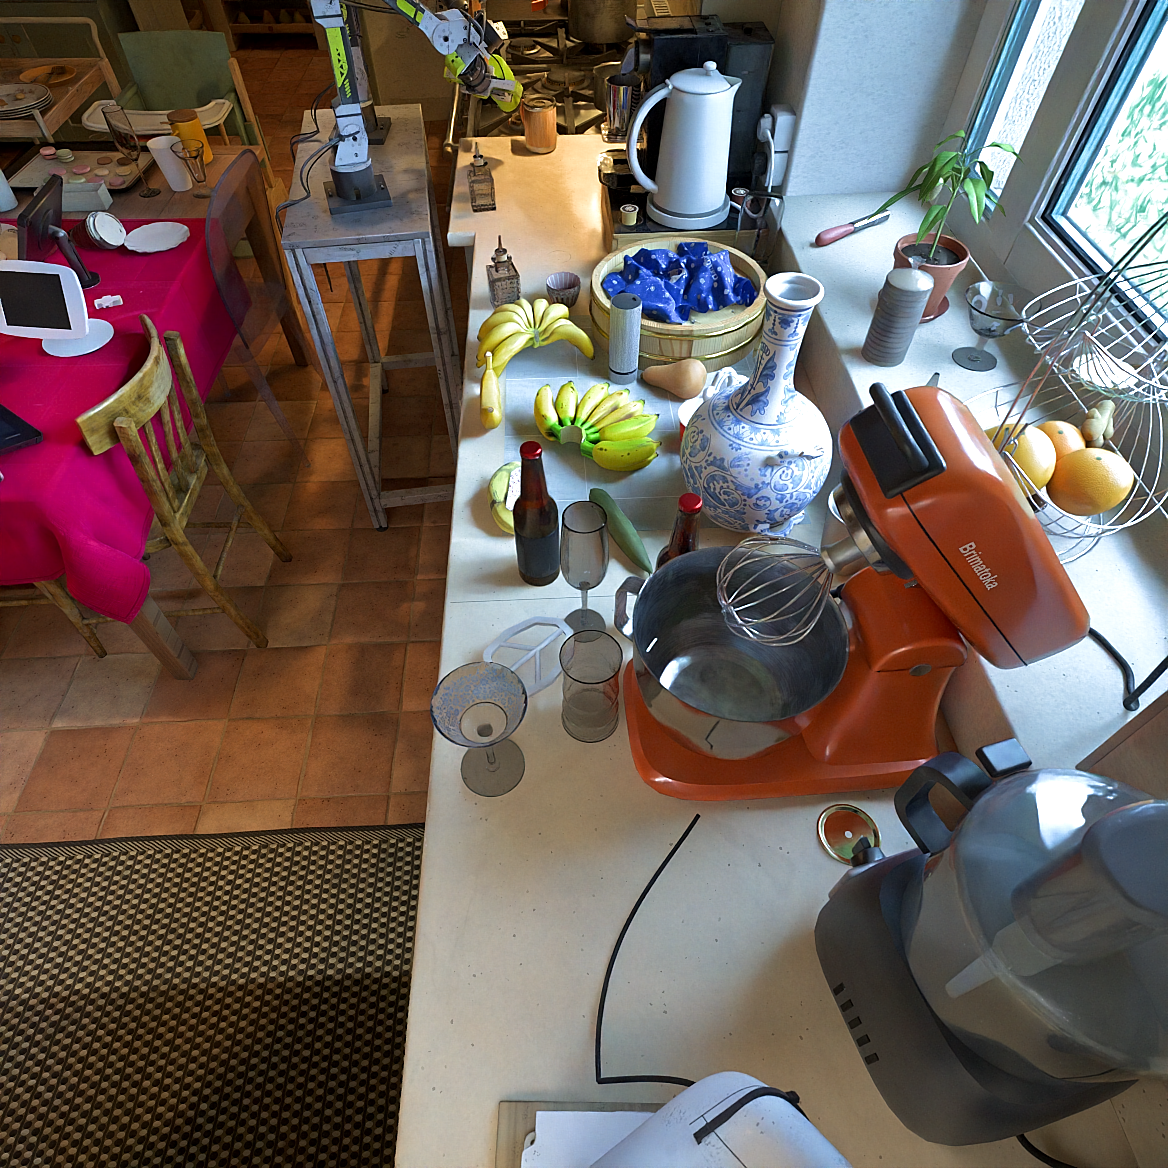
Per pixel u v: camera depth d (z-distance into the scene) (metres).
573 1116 0.604
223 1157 1.373
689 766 0.844
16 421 1.471
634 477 1.196
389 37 4.144
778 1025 0.716
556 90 2.365
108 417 1.480
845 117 1.447
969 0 1.316
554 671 0.935
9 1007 1.529
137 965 1.573
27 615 2.160
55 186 1.755
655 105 1.500
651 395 1.330
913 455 0.536
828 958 0.706
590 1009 0.725
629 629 0.885
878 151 1.498
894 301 1.099
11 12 3.586
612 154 1.664
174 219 2.080
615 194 1.623
